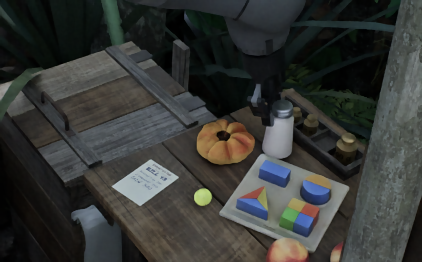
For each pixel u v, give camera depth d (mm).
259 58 1317
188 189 1413
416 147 603
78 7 2252
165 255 1290
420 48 550
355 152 1453
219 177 1441
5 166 2103
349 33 2641
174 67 2022
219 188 1418
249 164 1472
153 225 1341
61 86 1967
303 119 1571
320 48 2497
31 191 1979
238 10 1153
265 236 1333
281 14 1188
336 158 1466
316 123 1515
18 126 1842
